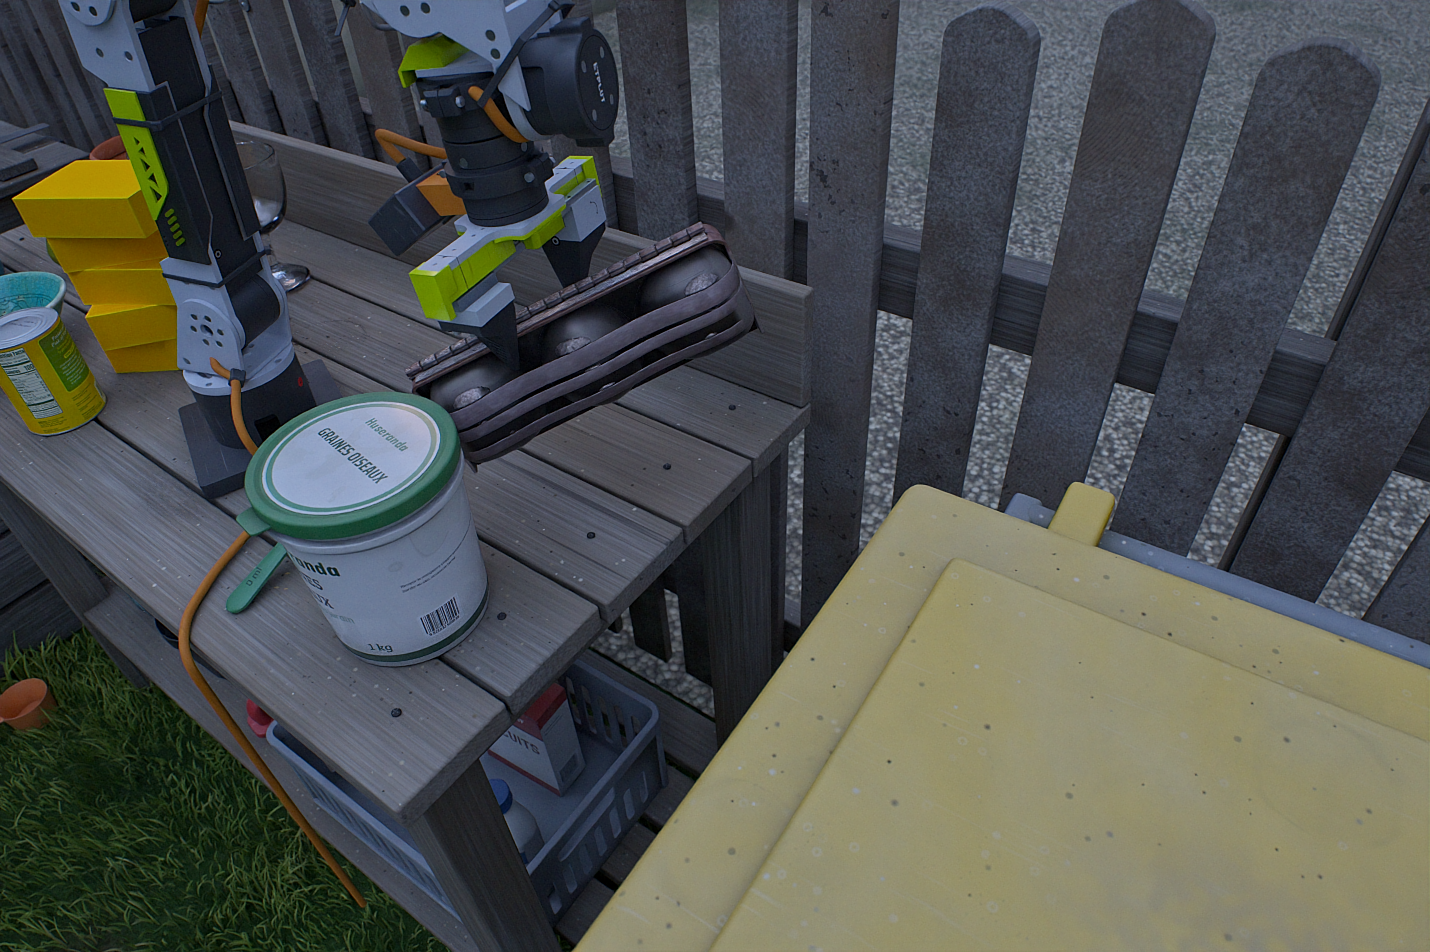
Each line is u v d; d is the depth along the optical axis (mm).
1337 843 381
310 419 592
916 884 378
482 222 580
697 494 743
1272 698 440
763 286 766
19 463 812
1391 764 408
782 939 363
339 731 580
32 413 824
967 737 432
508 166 557
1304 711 433
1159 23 577
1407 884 365
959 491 928
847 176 785
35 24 1600
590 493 749
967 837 393
